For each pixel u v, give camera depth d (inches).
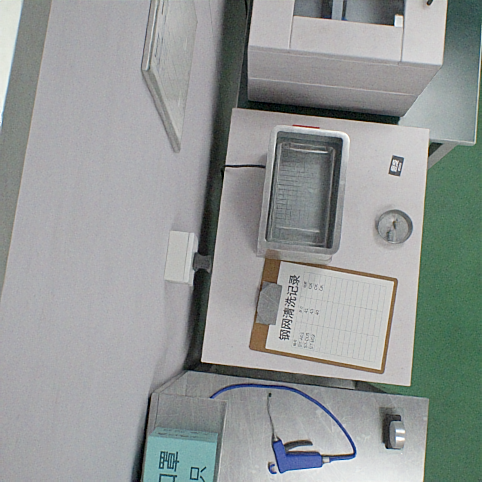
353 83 55.98
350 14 58.09
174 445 35.03
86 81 18.77
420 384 88.65
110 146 22.52
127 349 30.25
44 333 17.54
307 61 52.52
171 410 38.56
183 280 39.62
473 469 86.94
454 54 64.60
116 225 24.90
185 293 54.12
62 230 18.10
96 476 26.51
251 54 52.41
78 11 17.31
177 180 41.03
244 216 57.08
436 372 88.87
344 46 50.69
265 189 49.59
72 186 18.57
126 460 33.59
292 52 51.15
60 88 16.56
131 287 29.48
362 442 57.20
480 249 91.37
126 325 29.31
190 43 37.60
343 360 55.02
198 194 55.58
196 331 70.69
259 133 58.20
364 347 55.17
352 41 50.75
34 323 16.62
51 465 19.69
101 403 25.86
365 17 58.04
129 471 35.01
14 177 13.99
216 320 55.74
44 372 17.93
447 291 90.52
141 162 28.47
